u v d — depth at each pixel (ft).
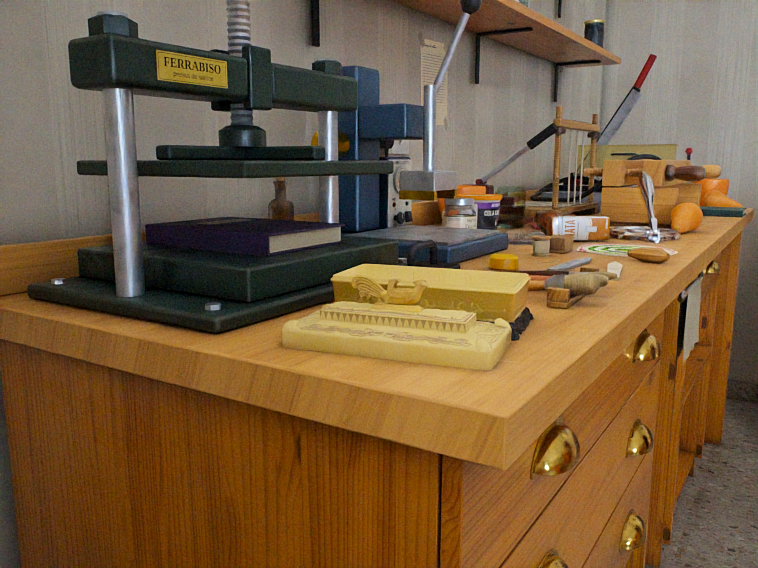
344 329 1.894
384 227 4.267
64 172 2.936
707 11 9.203
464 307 2.076
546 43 6.721
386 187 4.215
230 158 2.698
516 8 5.251
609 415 2.860
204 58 2.429
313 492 1.845
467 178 6.412
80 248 2.720
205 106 3.577
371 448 1.712
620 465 3.167
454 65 5.962
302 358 1.825
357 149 3.950
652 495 5.626
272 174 2.297
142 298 2.328
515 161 7.415
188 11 3.422
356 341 1.844
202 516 2.121
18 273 2.702
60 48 2.866
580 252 3.943
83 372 2.359
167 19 3.317
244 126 2.720
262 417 1.909
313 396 1.705
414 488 1.658
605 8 9.844
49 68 2.834
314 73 2.973
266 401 1.799
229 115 3.730
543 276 2.750
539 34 6.242
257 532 1.992
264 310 2.230
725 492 6.985
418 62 5.424
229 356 1.854
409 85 5.339
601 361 2.086
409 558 1.699
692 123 9.507
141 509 2.293
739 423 8.821
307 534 1.881
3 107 2.689
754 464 7.630
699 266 3.928
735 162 9.291
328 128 3.234
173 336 2.052
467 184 5.881
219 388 1.892
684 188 6.379
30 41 2.755
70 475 2.505
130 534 2.351
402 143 5.274
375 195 4.151
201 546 2.146
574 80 8.924
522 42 6.665
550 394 1.664
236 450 1.989
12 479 2.749
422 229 4.093
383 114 3.808
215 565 2.122
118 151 2.265
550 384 1.656
